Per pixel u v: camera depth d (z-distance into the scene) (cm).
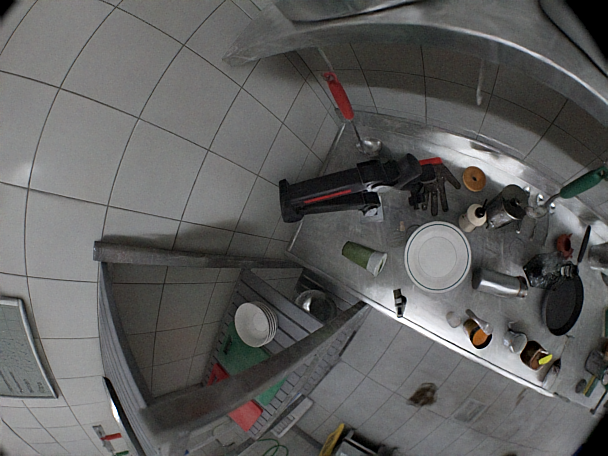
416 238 57.7
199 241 56.5
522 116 23.2
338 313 98.8
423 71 35.5
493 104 28.5
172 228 48.0
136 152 33.3
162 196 42.5
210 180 51.4
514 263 41.2
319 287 106.7
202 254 56.0
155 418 10.9
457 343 48.9
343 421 137.3
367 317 147.8
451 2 6.4
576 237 22.5
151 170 37.8
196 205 51.2
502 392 67.8
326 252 81.9
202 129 43.0
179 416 12.5
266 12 22.9
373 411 126.2
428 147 63.1
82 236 29.3
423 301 59.0
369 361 139.6
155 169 38.5
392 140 71.4
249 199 65.2
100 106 22.6
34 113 11.4
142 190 38.0
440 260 53.4
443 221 58.6
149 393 15.4
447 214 58.0
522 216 31.1
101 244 31.7
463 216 50.5
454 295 53.2
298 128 67.7
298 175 79.5
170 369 64.0
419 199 51.9
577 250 21.8
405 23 9.8
